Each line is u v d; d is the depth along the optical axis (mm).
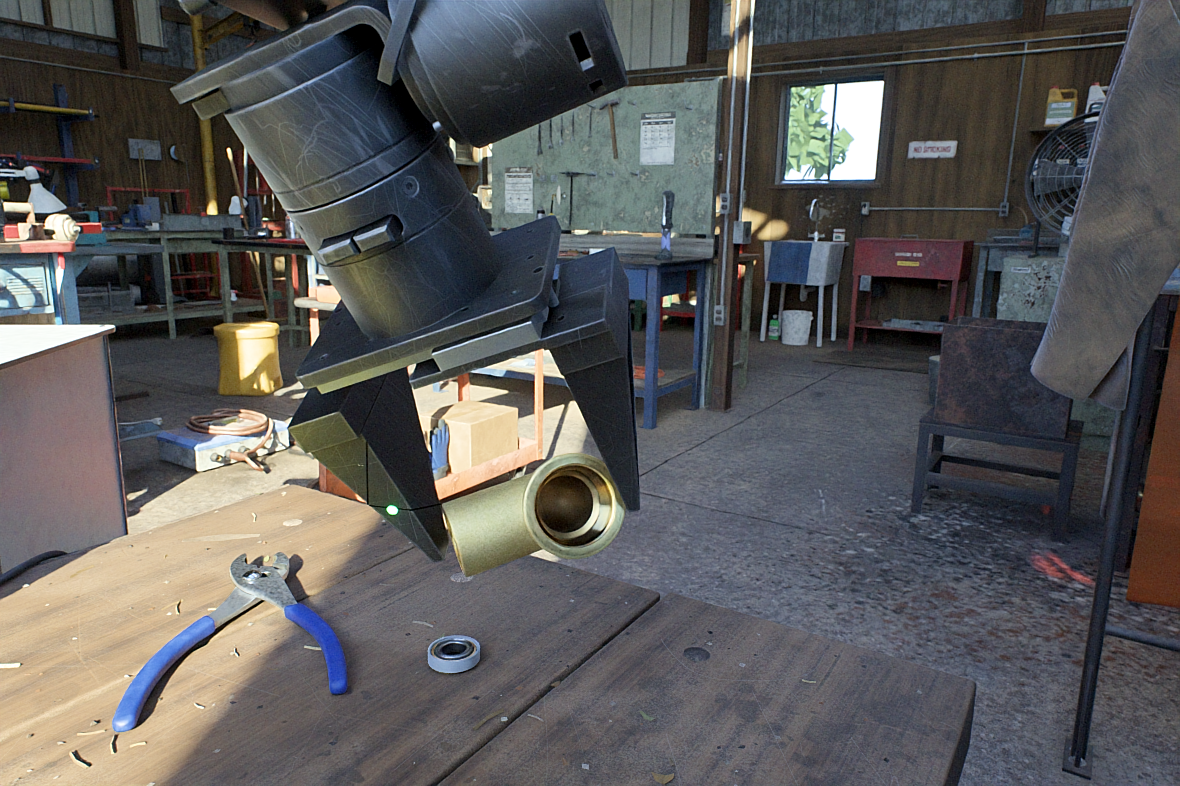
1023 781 1668
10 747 417
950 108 6625
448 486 2835
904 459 3818
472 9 244
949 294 6857
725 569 2612
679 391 5178
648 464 3677
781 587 2494
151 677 460
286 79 255
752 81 7440
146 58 9064
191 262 9446
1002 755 1745
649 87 4594
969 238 6707
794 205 7422
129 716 427
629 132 4706
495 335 294
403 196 278
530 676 482
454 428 3033
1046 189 4116
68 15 8400
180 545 659
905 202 6920
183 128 9303
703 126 4462
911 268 6447
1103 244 1481
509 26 244
